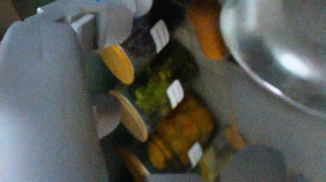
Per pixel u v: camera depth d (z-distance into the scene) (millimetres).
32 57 84
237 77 506
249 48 432
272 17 412
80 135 66
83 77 82
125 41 602
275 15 409
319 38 375
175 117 728
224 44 518
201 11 485
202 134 695
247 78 485
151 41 577
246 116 543
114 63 611
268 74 416
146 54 584
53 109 69
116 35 164
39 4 636
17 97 71
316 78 382
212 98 680
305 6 369
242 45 433
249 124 548
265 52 427
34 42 92
